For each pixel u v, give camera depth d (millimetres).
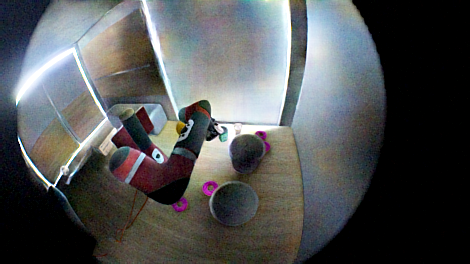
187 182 348
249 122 1193
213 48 890
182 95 1244
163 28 882
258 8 626
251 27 721
